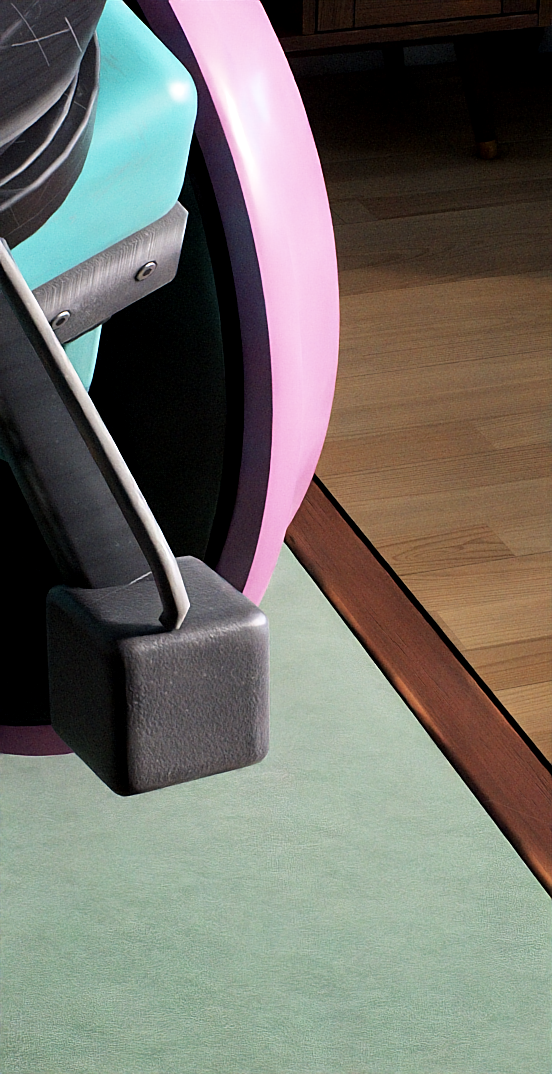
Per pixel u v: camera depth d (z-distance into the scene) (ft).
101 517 1.131
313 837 1.877
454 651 2.112
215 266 1.567
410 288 8.933
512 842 1.878
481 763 1.962
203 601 1.110
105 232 1.300
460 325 8.646
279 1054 1.659
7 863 1.845
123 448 1.681
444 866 1.846
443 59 11.228
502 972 1.737
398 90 10.888
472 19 9.712
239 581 1.669
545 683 6.581
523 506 7.463
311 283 1.652
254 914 1.793
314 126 10.463
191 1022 1.687
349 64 11.088
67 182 1.197
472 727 2.008
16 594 1.829
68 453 1.135
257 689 1.112
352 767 1.960
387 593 2.198
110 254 1.334
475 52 9.921
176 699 1.093
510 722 2.015
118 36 1.263
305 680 2.074
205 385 1.608
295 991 1.717
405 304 8.804
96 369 1.677
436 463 7.710
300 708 2.036
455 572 7.104
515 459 7.738
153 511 1.688
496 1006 1.704
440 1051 1.663
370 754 1.977
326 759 1.970
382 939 1.768
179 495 1.664
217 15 1.595
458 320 8.684
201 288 1.579
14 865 1.843
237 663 1.102
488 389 8.187
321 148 10.224
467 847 1.867
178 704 1.095
